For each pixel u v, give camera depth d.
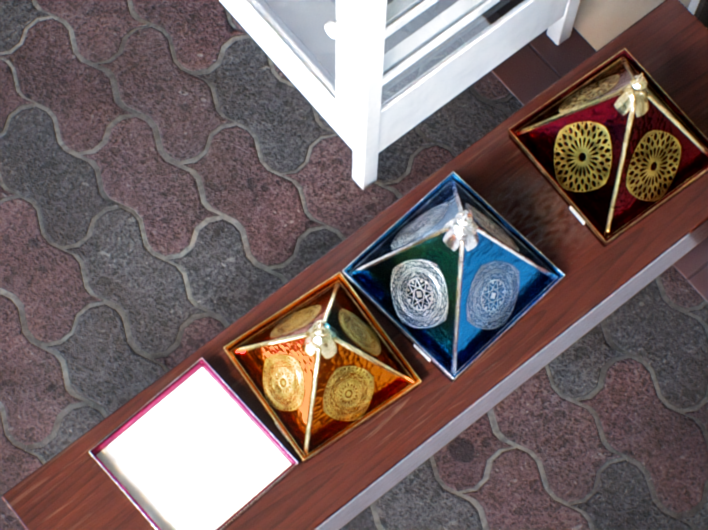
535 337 2.261
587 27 2.753
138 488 2.178
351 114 2.387
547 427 2.528
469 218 2.073
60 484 2.186
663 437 2.524
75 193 2.649
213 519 2.165
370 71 2.270
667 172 2.298
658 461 2.511
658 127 2.235
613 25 2.755
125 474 2.184
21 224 2.630
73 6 2.763
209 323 2.578
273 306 2.272
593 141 2.252
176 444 2.198
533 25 2.585
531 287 2.253
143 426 2.206
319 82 2.419
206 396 2.221
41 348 2.564
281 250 2.620
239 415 2.213
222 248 2.621
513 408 2.538
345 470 2.196
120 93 2.710
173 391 2.223
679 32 2.420
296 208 2.644
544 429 2.527
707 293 2.597
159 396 2.203
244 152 2.676
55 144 2.677
